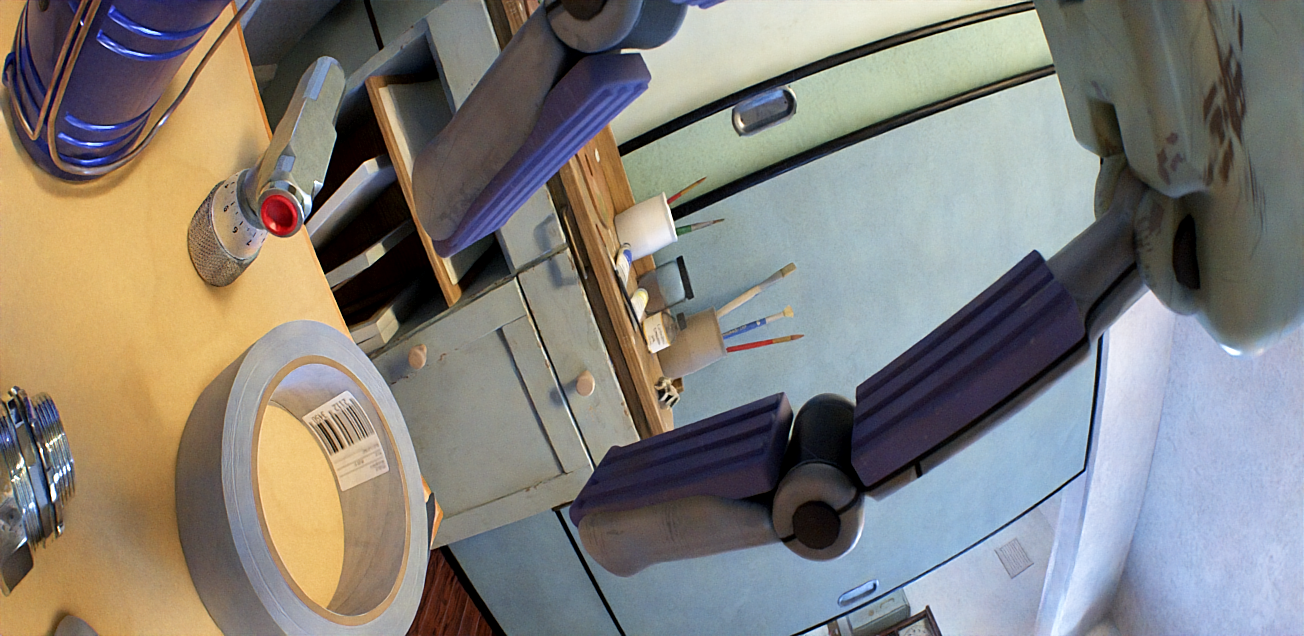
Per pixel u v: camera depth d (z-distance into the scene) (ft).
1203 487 3.336
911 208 3.280
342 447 0.652
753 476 0.197
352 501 0.661
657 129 3.161
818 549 0.193
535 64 0.167
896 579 4.604
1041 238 3.363
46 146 0.187
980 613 7.237
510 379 2.532
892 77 3.049
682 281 3.015
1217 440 3.058
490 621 4.579
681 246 3.344
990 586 7.501
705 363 3.191
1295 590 1.473
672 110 3.215
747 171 3.279
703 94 3.182
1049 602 5.509
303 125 0.457
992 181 3.203
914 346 0.191
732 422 0.234
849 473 0.186
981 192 3.235
